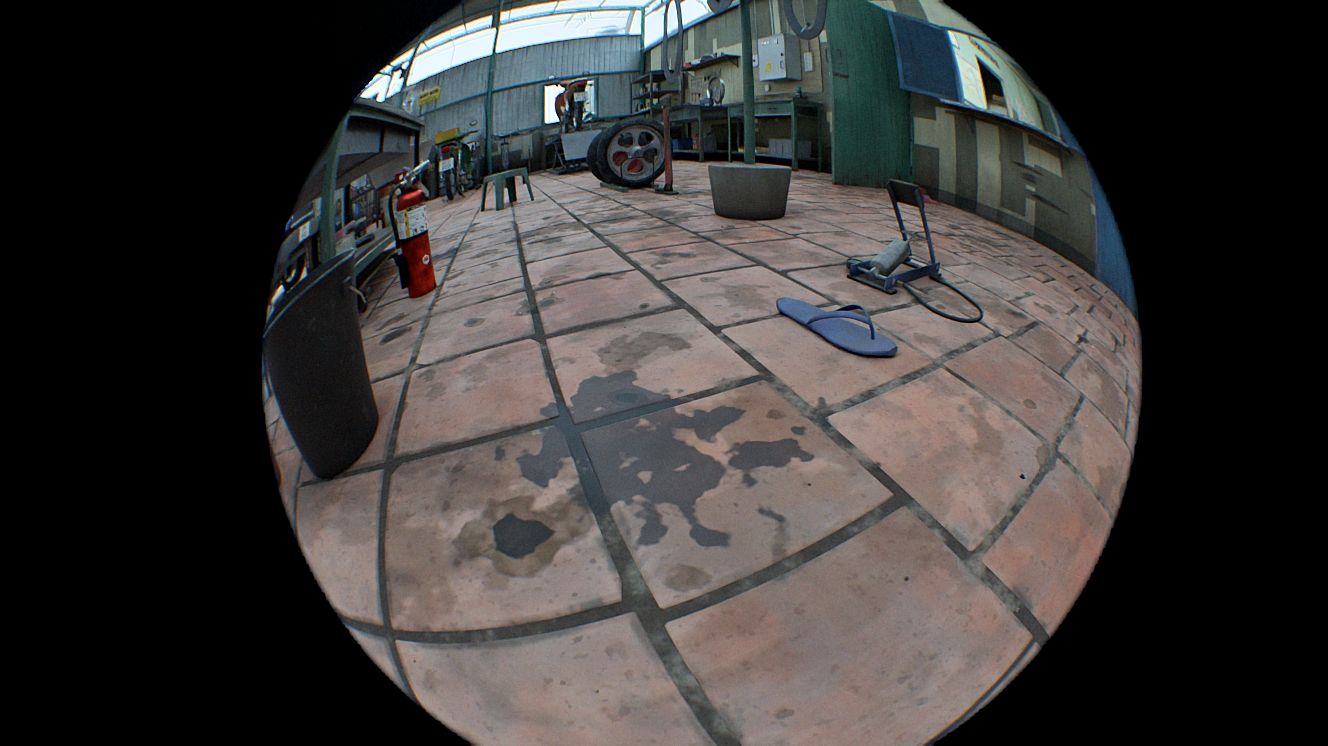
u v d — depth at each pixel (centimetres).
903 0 180.2
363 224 135.4
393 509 35.3
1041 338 70.8
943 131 251.0
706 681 23.6
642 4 634.0
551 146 763.6
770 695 22.1
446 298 94.7
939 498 37.8
